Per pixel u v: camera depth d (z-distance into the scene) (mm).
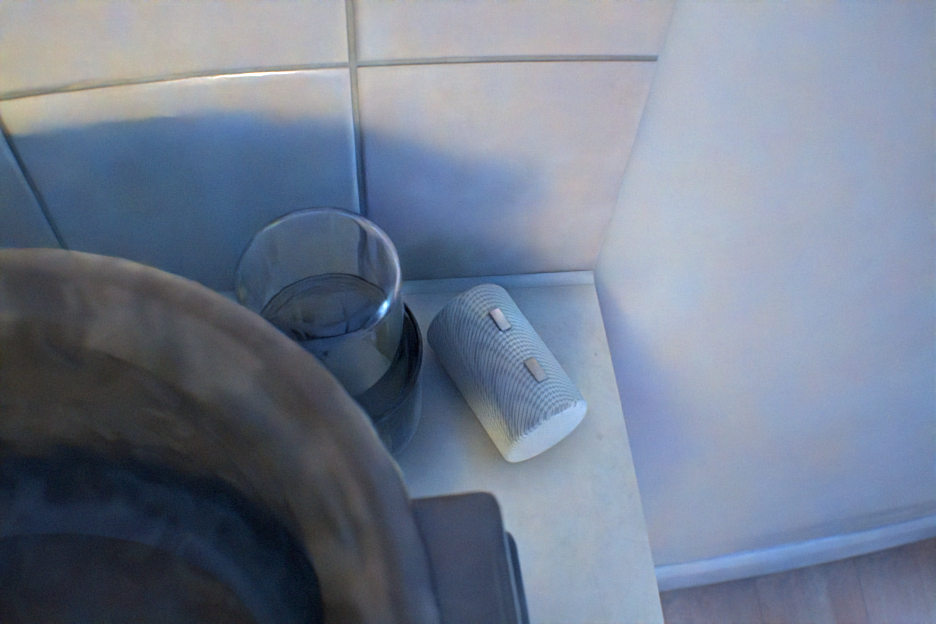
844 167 398
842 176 405
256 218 374
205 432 242
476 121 337
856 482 915
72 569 290
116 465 296
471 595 187
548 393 354
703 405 640
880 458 846
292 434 212
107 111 305
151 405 246
